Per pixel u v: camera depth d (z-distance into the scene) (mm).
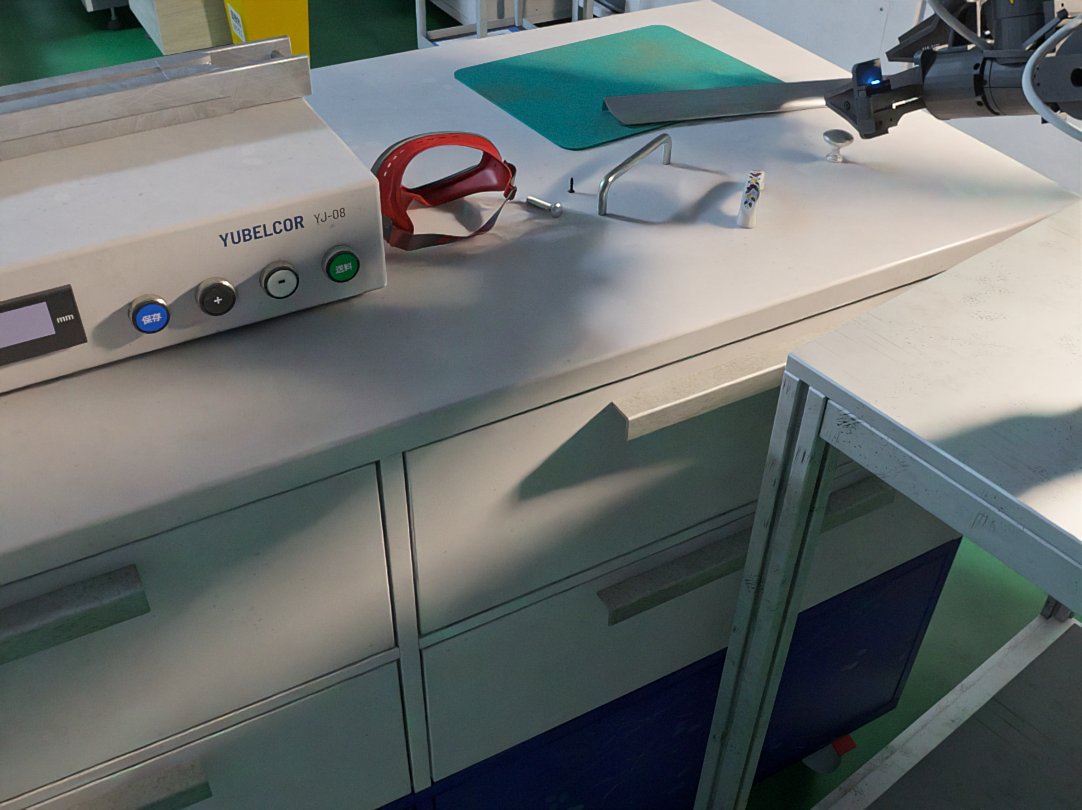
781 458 828
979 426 717
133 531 705
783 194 1045
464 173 1022
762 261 947
